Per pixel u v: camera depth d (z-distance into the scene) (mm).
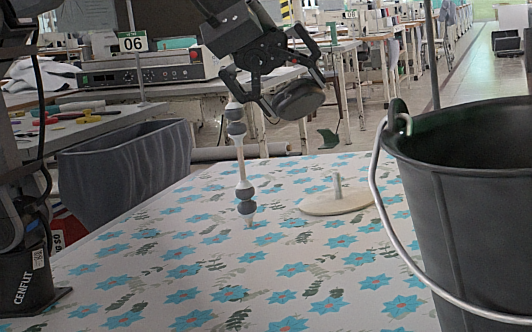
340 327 778
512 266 492
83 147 1897
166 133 2041
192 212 1277
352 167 1525
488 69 9139
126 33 2261
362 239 1060
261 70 927
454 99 6789
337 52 4952
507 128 739
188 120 3354
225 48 814
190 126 4755
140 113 2194
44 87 3548
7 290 876
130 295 916
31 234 897
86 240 1171
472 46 13212
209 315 836
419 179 521
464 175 477
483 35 16226
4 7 842
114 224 1250
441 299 560
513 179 467
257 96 934
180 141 2112
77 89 3566
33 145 1711
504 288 501
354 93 7822
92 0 2259
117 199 1782
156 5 3683
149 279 967
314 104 973
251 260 1008
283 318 812
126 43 2266
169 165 2048
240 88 944
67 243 1990
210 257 1034
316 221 1165
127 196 1809
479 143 724
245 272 964
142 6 3685
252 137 5559
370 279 905
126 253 1082
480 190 481
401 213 1172
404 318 788
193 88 3287
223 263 1005
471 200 488
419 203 535
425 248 557
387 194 1292
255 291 896
